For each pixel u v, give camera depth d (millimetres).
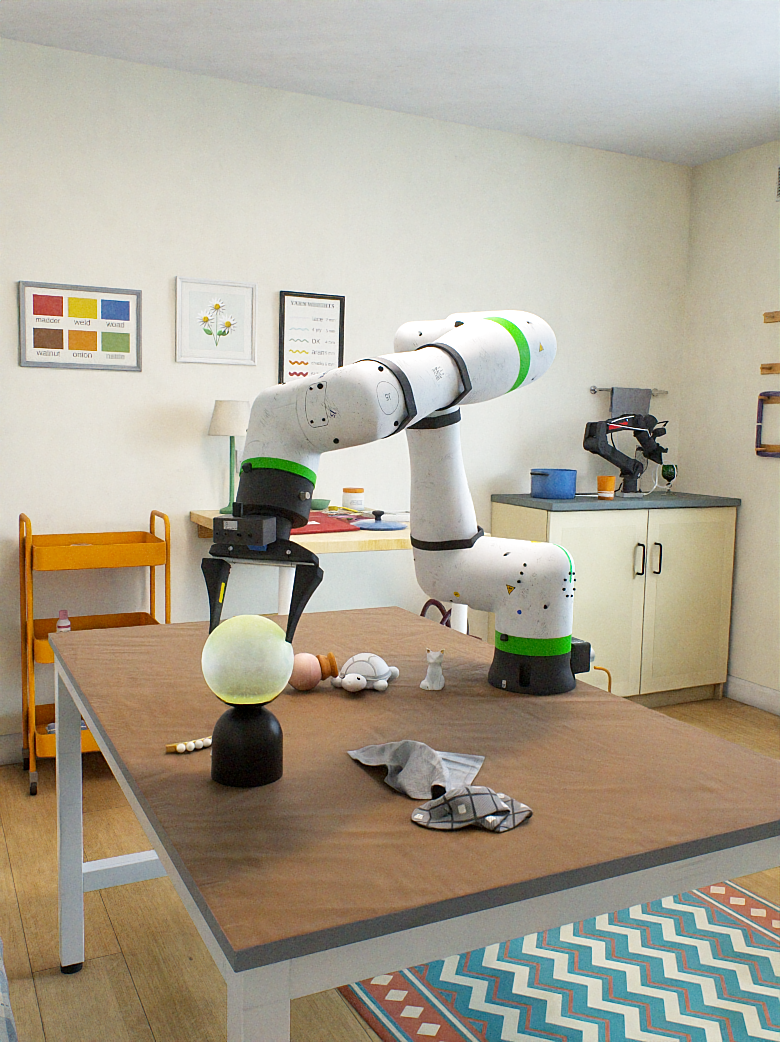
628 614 3846
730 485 4173
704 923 2263
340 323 3605
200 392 3407
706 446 4294
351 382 1163
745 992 1987
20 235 3088
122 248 3236
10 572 3178
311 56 3109
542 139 3950
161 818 1076
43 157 3096
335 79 3313
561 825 1079
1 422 3119
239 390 3471
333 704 1522
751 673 4095
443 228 3783
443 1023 1865
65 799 1976
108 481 3293
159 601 3416
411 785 1155
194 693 1567
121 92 3184
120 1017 1875
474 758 1286
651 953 2127
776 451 3924
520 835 1051
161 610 3423
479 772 1238
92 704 1496
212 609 1216
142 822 1201
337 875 950
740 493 4123
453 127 3758
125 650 1846
